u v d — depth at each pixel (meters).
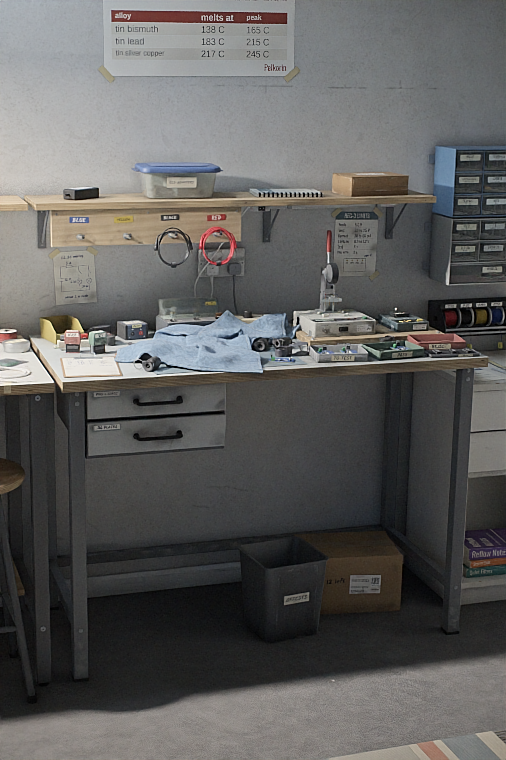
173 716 3.536
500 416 4.106
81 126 3.934
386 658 3.897
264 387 4.315
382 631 4.078
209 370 3.590
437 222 4.312
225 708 3.584
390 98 4.210
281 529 4.457
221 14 3.981
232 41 4.011
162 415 3.904
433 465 4.339
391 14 4.145
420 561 4.231
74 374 3.522
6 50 3.817
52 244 3.776
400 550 4.605
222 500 4.365
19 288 3.993
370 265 4.324
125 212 3.819
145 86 3.964
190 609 4.213
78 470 3.570
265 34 4.037
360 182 4.043
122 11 3.890
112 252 4.054
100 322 4.095
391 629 4.093
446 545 4.026
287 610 3.967
